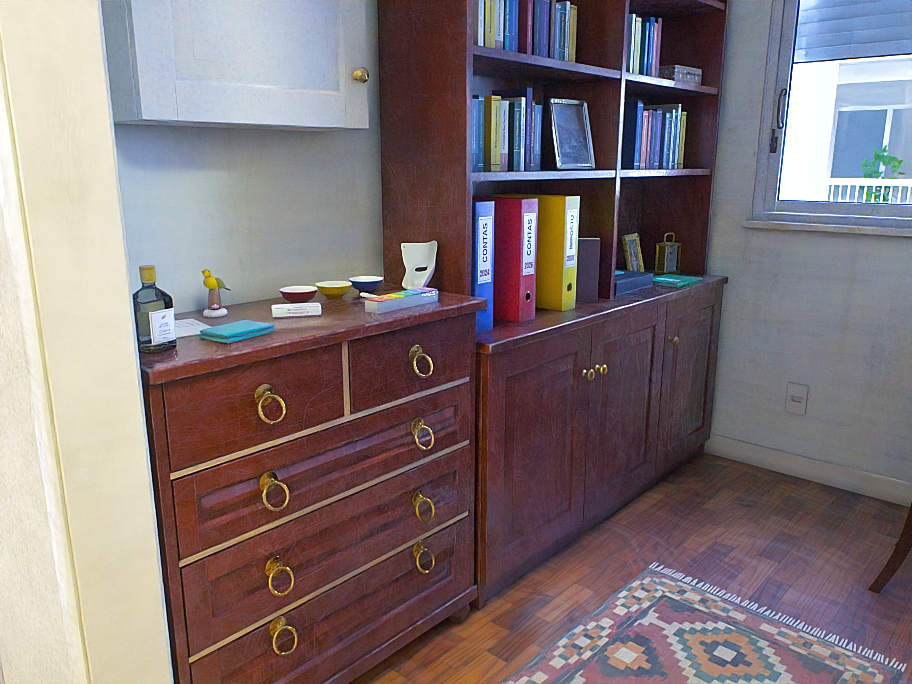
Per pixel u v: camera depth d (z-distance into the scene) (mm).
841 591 2154
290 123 1591
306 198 1859
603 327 2278
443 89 1802
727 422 3099
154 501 1281
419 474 1759
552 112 2246
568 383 2179
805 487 2841
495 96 2000
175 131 1577
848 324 2716
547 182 2523
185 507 1299
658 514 2622
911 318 2576
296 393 1442
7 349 1164
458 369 1804
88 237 1057
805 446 2900
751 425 3031
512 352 1939
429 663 1842
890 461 2705
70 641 1174
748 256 2915
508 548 2082
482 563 2016
